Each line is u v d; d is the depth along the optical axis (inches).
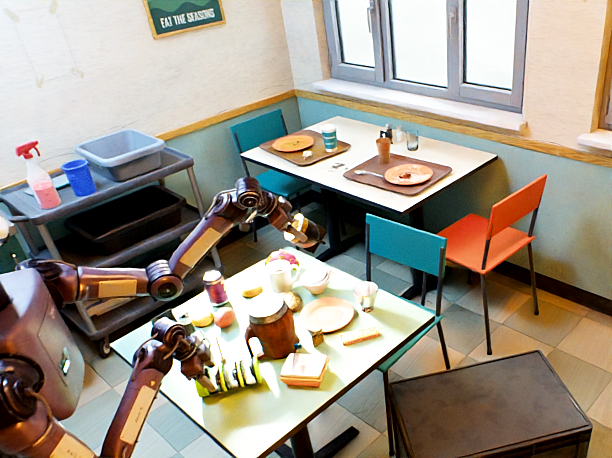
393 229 88.81
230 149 140.33
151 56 118.83
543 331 112.33
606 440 89.65
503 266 128.61
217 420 59.43
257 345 69.11
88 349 117.14
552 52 97.40
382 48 126.15
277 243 148.40
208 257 131.20
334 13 131.16
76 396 50.82
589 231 108.84
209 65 129.13
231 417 59.65
